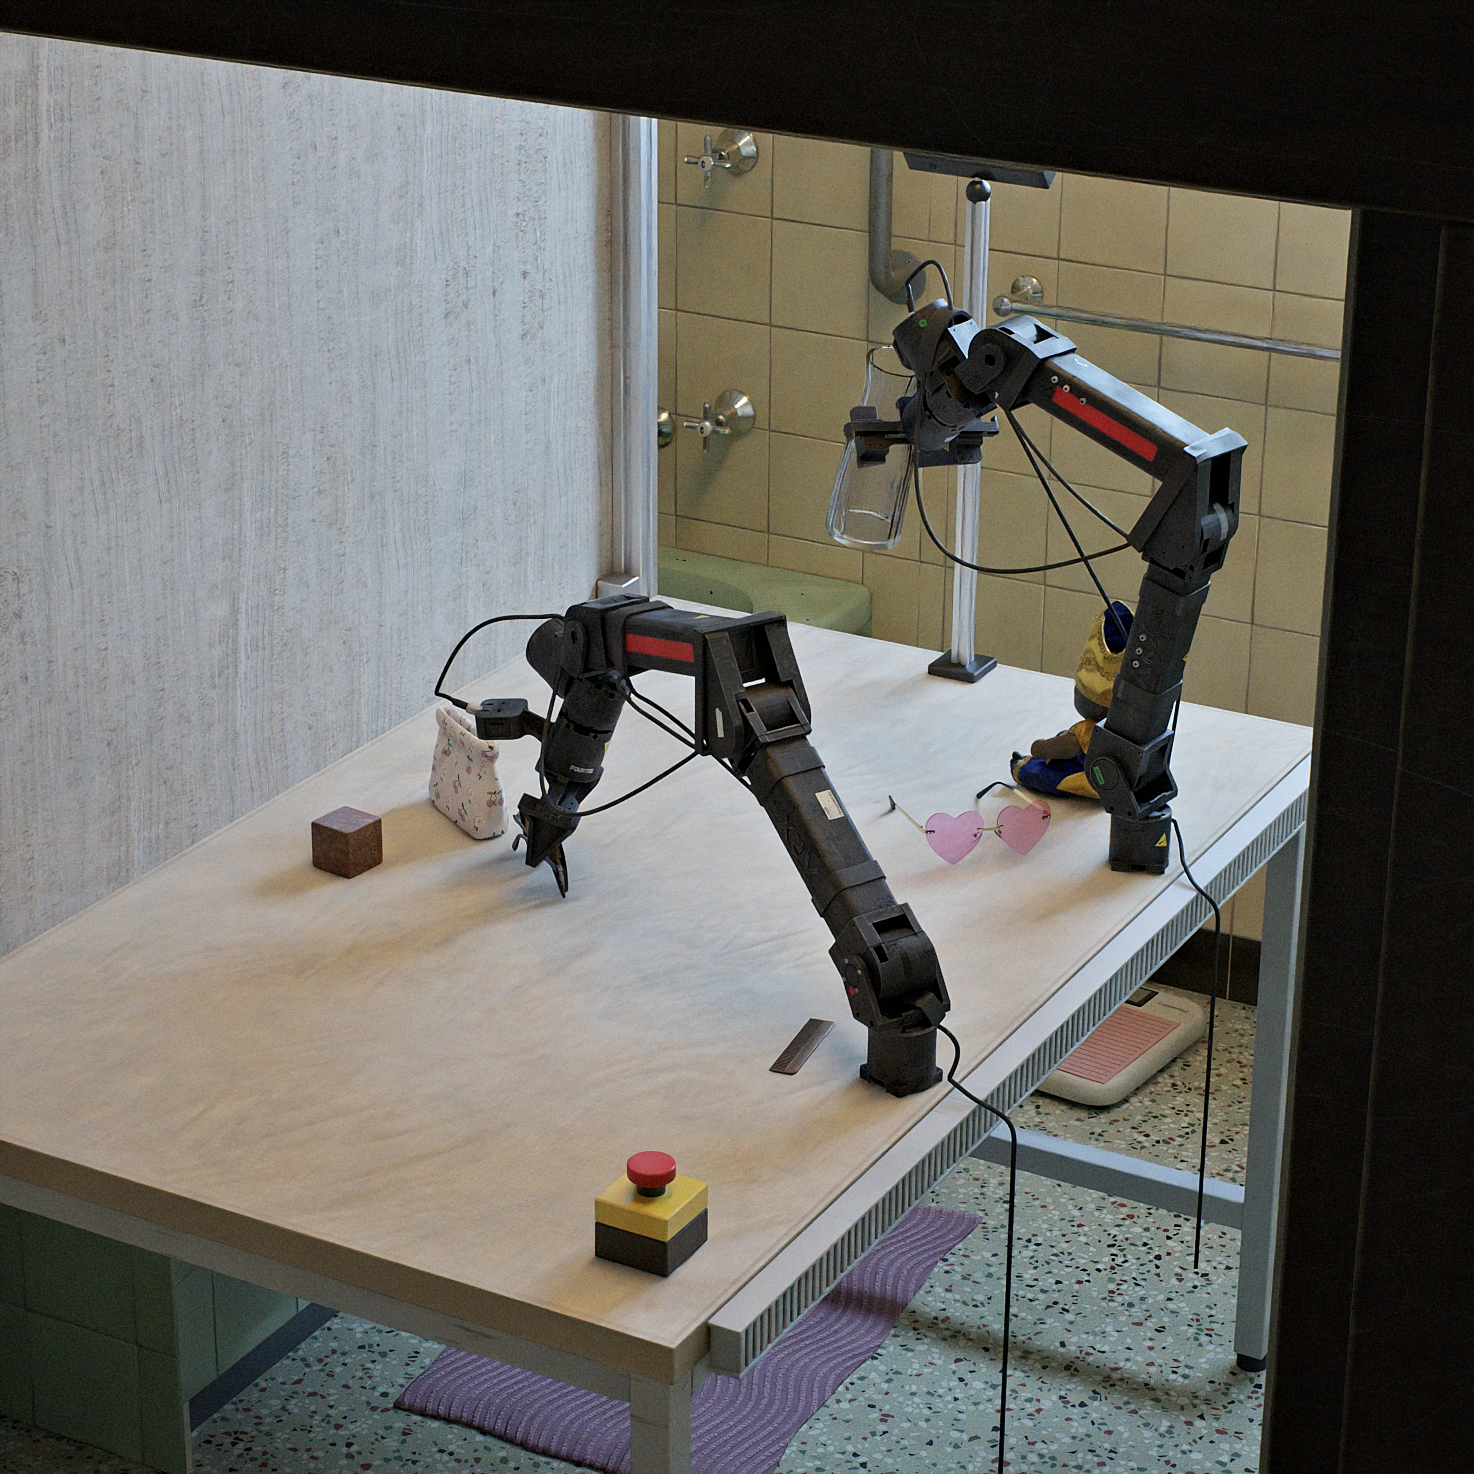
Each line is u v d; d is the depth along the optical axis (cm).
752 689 325.4
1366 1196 94.3
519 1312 285.2
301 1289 297.7
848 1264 298.3
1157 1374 422.3
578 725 350.0
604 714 348.3
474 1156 306.1
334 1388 418.0
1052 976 338.8
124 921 348.2
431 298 384.4
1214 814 374.2
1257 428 480.9
